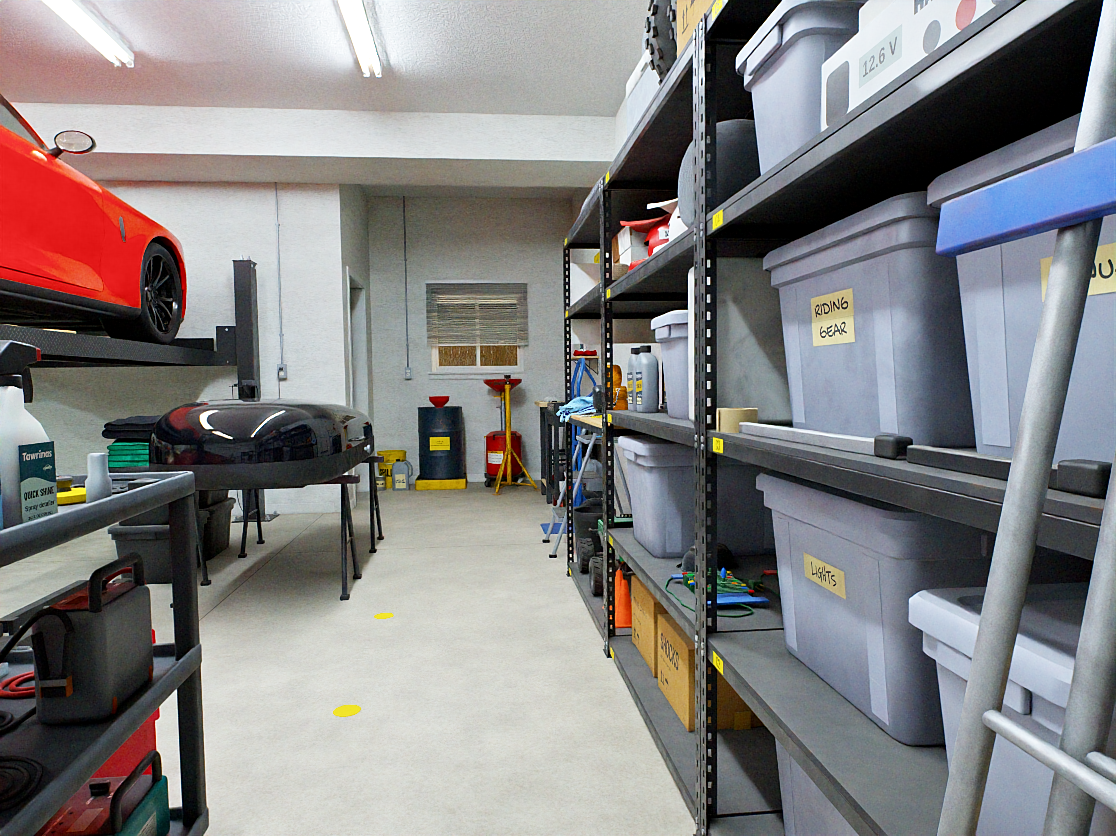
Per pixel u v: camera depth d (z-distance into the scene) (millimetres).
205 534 4535
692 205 1778
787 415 1712
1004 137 1046
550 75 4803
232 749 2177
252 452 3106
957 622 828
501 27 4147
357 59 4527
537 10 3964
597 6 3931
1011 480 528
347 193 6521
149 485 1317
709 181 1602
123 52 4303
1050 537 646
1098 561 484
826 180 1259
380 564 4404
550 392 8113
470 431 8044
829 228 1253
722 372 1689
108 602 1266
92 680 1219
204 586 3972
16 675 1416
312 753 2147
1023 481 520
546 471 6513
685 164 1812
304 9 3918
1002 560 529
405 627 3252
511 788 1946
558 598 3657
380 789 1950
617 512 5740
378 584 3962
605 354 2830
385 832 1762
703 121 1564
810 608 1404
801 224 1612
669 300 2829
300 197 6075
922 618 888
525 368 8069
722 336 1685
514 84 4939
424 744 2191
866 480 948
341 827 1785
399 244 7853
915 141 1058
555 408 5885
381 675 2717
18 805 991
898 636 1119
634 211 3284
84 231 4053
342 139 5367
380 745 2189
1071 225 499
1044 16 641
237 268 5797
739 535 2381
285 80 4822
